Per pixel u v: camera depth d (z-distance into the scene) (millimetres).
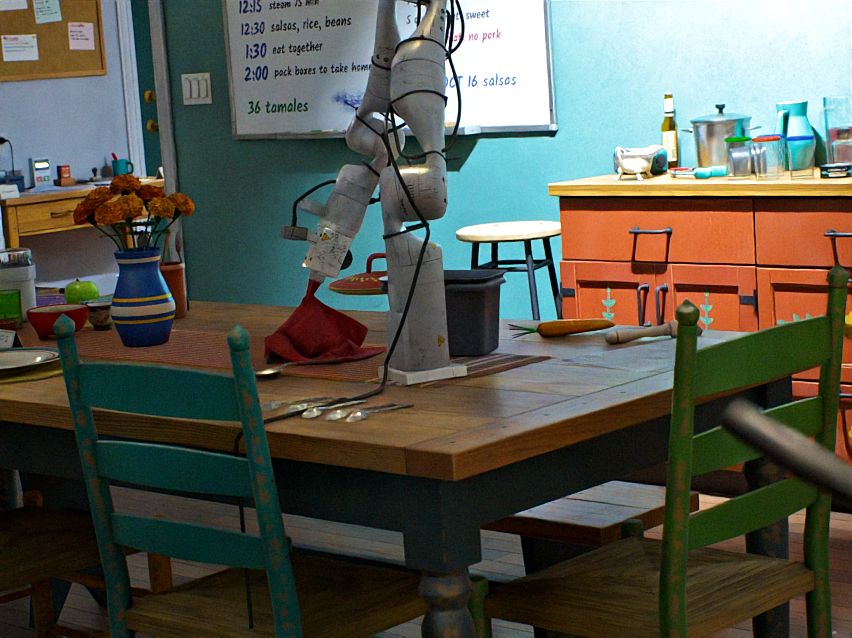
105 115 9595
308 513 2870
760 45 5569
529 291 6297
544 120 6131
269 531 2753
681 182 5254
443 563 2671
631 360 3197
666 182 5291
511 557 4871
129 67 9675
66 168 9254
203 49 7196
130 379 2850
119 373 2867
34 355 3598
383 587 3022
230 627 2903
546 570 3061
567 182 5547
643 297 5390
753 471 3304
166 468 2854
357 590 3005
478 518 2717
